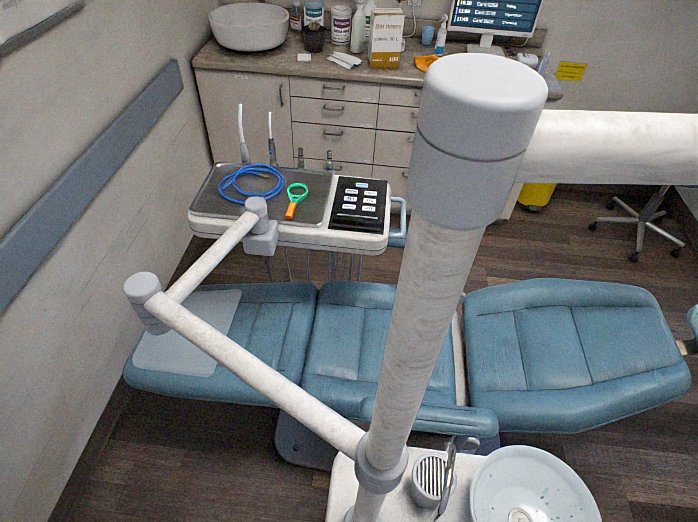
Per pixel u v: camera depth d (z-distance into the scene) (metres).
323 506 1.593
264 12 2.288
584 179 0.235
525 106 0.193
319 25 2.126
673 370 1.086
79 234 1.451
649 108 2.551
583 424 1.092
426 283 0.290
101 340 1.640
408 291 0.308
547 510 0.906
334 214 1.159
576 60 2.406
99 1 1.417
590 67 2.424
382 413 0.455
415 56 2.197
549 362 1.225
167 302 0.761
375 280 2.359
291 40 2.288
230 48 2.105
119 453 1.691
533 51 2.318
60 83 1.288
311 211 1.199
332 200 1.240
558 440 1.793
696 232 2.647
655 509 1.622
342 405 1.203
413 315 0.320
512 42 2.358
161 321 0.824
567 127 0.221
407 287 0.307
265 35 2.052
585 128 0.222
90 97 1.429
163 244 2.058
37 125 1.219
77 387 1.525
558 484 0.907
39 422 1.352
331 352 1.325
